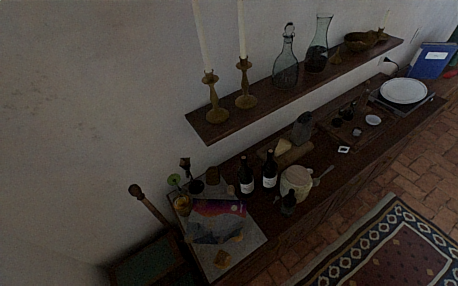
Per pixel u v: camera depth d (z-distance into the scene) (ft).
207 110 2.797
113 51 1.899
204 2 2.076
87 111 2.087
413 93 4.531
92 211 2.921
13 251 2.346
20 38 1.507
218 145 3.596
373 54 3.376
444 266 4.879
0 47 1.474
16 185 2.124
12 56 1.540
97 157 2.459
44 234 2.695
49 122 1.953
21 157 1.994
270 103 2.768
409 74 5.732
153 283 3.617
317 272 5.087
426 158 6.957
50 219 2.609
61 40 1.648
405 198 6.117
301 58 3.414
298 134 3.800
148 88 2.299
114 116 2.276
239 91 3.022
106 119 2.246
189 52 2.309
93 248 3.415
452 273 4.767
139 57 2.055
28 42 1.545
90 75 1.912
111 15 1.731
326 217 5.271
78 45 1.729
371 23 3.915
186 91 2.593
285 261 5.337
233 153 3.998
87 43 1.755
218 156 3.790
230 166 3.885
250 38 2.637
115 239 3.595
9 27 1.441
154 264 3.636
